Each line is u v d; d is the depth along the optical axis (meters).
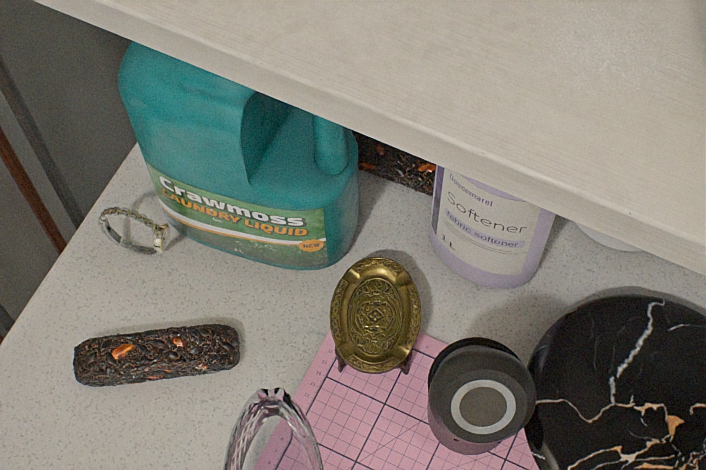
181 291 0.840
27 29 1.062
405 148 0.368
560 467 0.741
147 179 0.888
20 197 1.184
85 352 0.795
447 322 0.826
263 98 0.693
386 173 0.875
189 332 0.801
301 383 0.800
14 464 0.776
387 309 0.809
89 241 0.862
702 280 0.839
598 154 0.347
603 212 0.343
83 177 1.307
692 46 0.368
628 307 0.803
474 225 0.758
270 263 0.840
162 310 0.833
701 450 0.754
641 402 0.780
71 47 1.157
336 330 0.796
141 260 0.853
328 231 0.788
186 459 0.777
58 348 0.819
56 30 1.114
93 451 0.780
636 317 0.801
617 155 0.347
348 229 0.818
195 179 0.749
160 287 0.842
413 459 0.772
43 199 1.235
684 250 0.339
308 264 0.830
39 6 1.065
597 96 0.358
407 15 0.375
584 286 0.838
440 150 0.358
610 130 0.352
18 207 1.188
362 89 0.360
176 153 0.724
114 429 0.788
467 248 0.794
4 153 1.065
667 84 0.360
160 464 0.775
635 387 0.786
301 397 0.795
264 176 0.734
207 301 0.836
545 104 0.357
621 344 0.796
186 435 0.786
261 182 0.733
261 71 0.369
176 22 0.375
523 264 0.796
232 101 0.661
